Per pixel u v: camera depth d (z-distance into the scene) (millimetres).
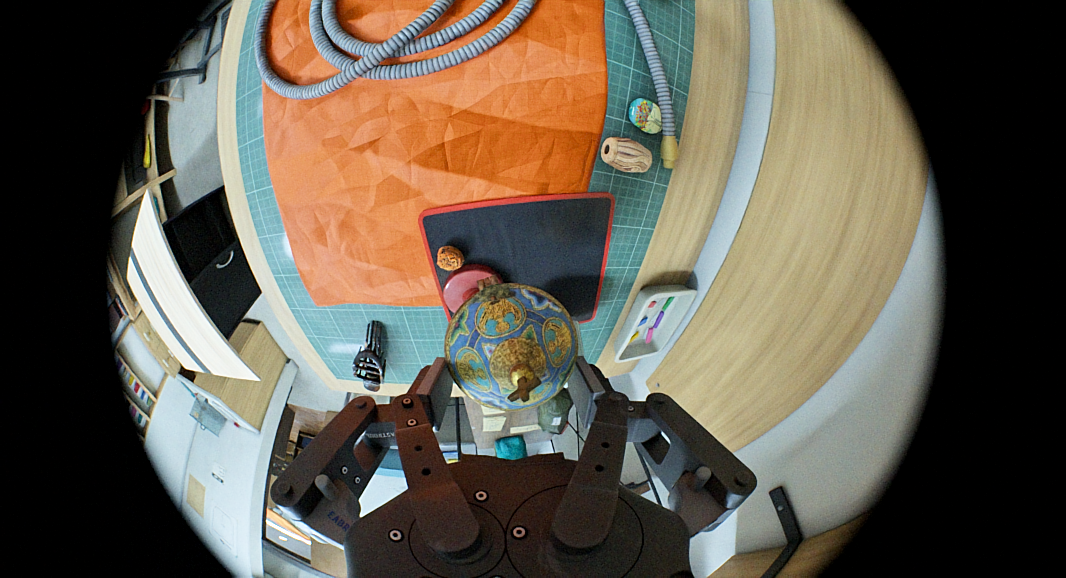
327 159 131
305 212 147
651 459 66
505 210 190
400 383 310
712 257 259
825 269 100
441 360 113
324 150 126
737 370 204
